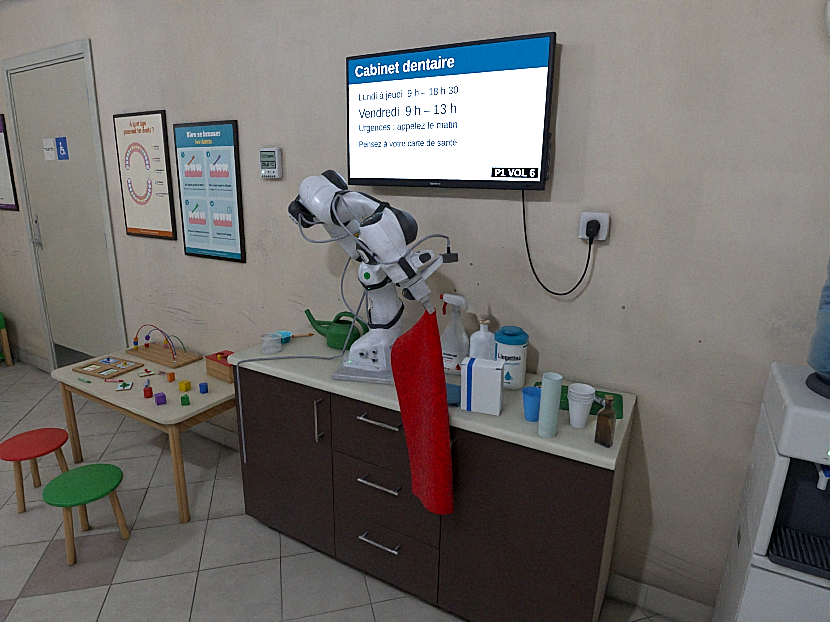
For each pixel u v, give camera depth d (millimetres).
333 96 1890
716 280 1387
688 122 1340
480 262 1734
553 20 1453
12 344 3869
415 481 1494
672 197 1399
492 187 1579
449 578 1554
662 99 1359
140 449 2634
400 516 1601
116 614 1629
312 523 1828
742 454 1445
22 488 2098
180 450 2008
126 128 2540
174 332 2724
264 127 2093
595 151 1474
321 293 2129
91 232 2942
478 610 1523
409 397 1444
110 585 1748
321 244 2072
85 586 1737
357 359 1714
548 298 1641
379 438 1575
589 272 1557
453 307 1661
